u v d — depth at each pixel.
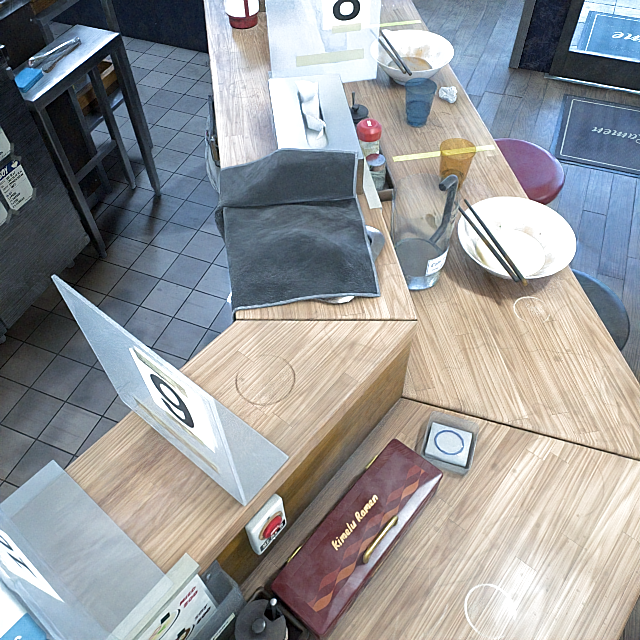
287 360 0.735
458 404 0.919
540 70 3.211
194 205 2.576
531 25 3.059
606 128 2.872
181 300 2.237
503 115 2.966
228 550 0.650
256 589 0.729
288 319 0.778
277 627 0.667
